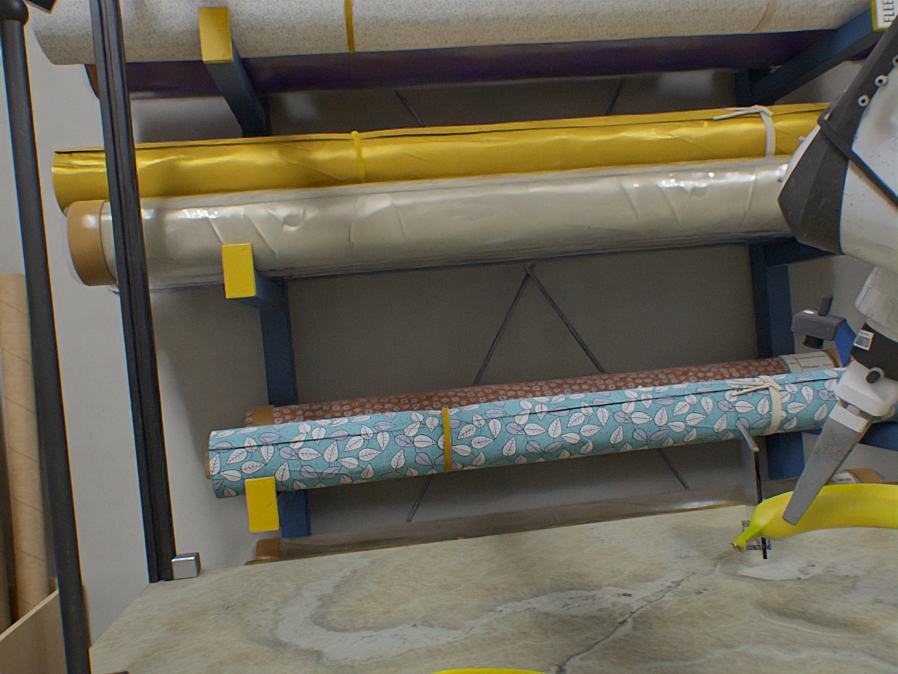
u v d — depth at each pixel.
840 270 1.658
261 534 1.517
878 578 0.771
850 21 1.234
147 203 1.079
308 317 1.524
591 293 1.593
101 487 1.480
